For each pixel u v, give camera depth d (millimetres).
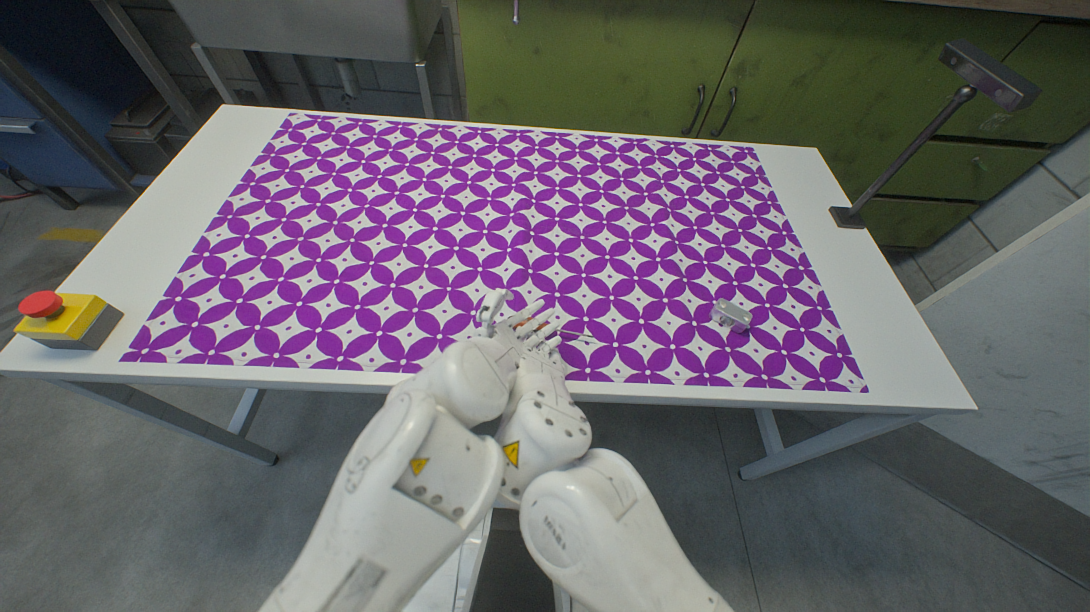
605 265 743
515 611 466
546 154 924
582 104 1143
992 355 853
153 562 1013
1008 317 788
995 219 1443
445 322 649
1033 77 1062
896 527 1183
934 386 646
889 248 1663
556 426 336
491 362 365
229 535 1057
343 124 935
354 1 1048
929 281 1673
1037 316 758
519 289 684
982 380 901
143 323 611
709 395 609
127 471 1125
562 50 1023
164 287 650
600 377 613
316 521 1089
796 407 634
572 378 608
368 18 1082
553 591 521
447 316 656
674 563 294
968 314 827
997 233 1434
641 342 653
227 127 899
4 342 1313
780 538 1145
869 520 1189
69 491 1088
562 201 836
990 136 1208
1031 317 765
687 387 614
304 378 580
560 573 298
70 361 569
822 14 948
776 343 671
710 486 1212
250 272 678
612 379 612
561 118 1179
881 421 751
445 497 278
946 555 1150
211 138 873
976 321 827
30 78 1225
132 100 1576
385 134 924
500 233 771
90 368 566
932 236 1572
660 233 795
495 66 1059
